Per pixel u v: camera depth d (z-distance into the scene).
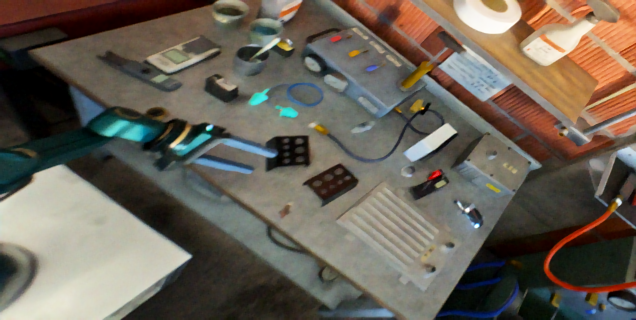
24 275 0.596
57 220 0.677
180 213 1.355
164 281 0.856
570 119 0.861
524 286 1.234
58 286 0.633
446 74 1.264
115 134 0.572
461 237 1.039
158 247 0.725
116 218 0.718
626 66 0.978
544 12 0.983
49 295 0.622
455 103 1.272
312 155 0.958
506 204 1.185
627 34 0.925
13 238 0.638
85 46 0.838
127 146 1.228
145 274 0.695
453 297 1.490
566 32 0.846
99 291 0.653
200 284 1.273
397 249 0.919
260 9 1.054
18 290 0.585
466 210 1.046
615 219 1.359
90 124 0.557
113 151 1.202
